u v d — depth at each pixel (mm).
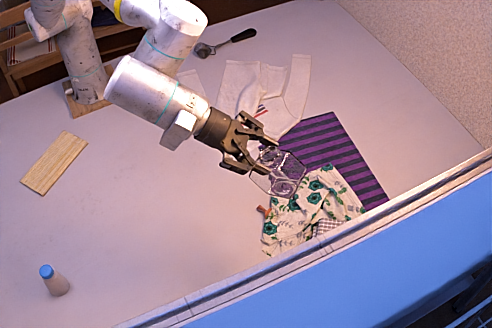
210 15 3302
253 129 1054
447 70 1585
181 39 968
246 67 1803
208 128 989
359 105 1687
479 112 1514
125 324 580
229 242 1393
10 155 1613
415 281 977
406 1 1630
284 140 1600
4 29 3276
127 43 3162
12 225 1444
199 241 1398
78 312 1273
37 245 1400
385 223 651
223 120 1001
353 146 1576
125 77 925
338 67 1804
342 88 1738
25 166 1581
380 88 1735
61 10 1340
